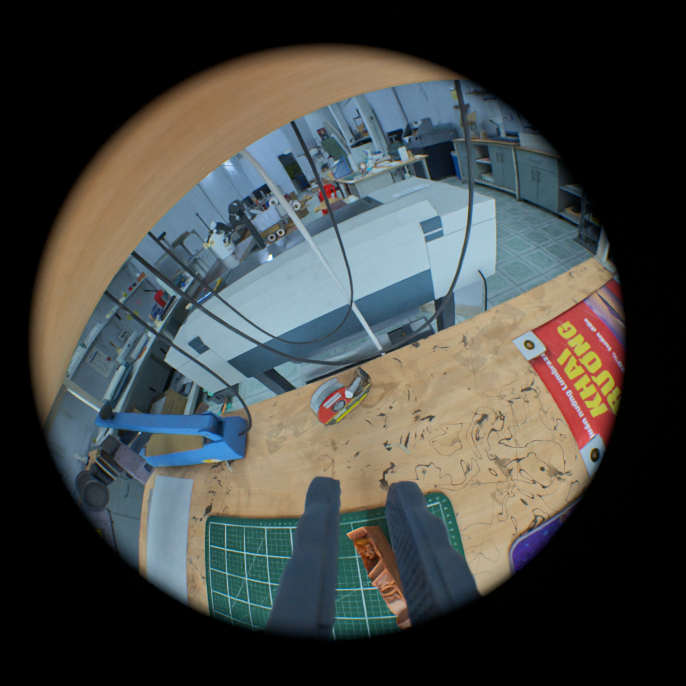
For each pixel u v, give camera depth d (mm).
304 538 50
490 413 242
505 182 1815
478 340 315
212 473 383
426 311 1465
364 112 3409
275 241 4015
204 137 63
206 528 295
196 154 77
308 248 475
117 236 89
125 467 261
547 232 1301
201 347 577
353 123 6381
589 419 146
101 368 1425
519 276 1236
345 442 319
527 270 1223
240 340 577
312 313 543
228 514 307
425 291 529
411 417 297
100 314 1544
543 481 149
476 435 235
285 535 249
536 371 233
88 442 1036
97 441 1042
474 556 139
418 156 1932
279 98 63
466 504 188
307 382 1450
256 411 443
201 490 364
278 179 8730
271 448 368
